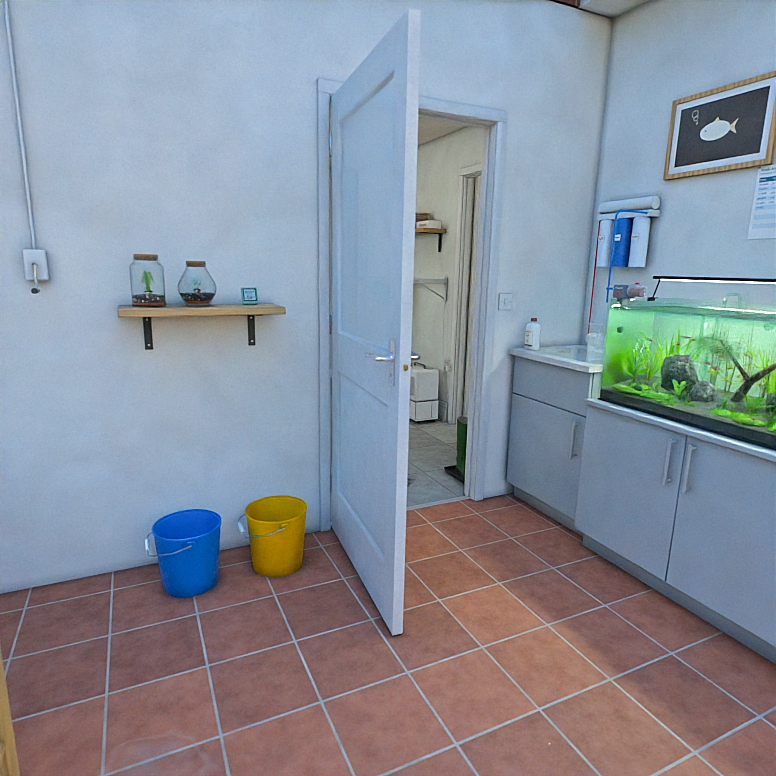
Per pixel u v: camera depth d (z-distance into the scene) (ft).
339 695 5.487
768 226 7.331
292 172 7.562
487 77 8.562
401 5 7.748
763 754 4.913
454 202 14.276
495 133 8.828
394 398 5.857
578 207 9.880
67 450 7.044
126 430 7.306
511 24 8.556
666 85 8.548
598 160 9.860
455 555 8.228
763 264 7.434
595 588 7.445
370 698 5.457
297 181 7.617
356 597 7.126
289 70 7.276
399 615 6.333
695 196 8.247
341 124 7.317
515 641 6.344
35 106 6.182
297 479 8.548
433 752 4.862
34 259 6.377
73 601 6.915
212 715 5.210
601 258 9.618
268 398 8.075
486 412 9.862
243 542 8.368
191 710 5.264
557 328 10.250
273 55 7.153
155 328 7.205
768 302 7.412
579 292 10.306
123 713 5.212
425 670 5.854
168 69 6.671
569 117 9.393
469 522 9.315
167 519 7.413
